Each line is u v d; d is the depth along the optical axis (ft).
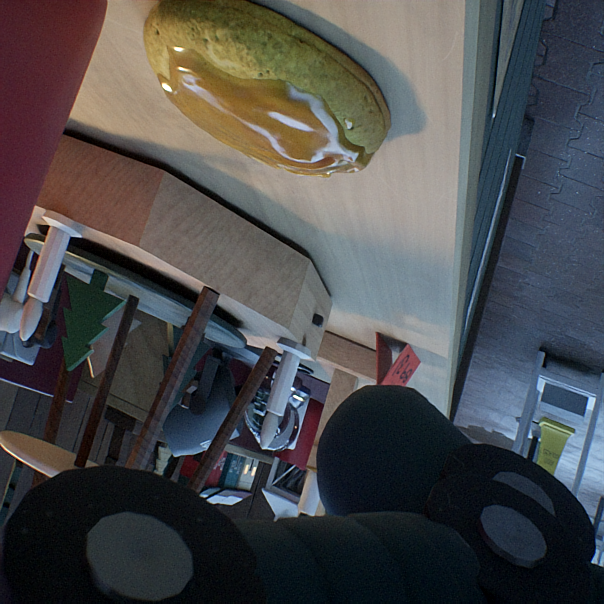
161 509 0.173
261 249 1.482
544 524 0.226
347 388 2.371
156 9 0.778
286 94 0.750
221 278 1.439
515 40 2.649
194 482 1.862
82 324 1.572
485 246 4.881
